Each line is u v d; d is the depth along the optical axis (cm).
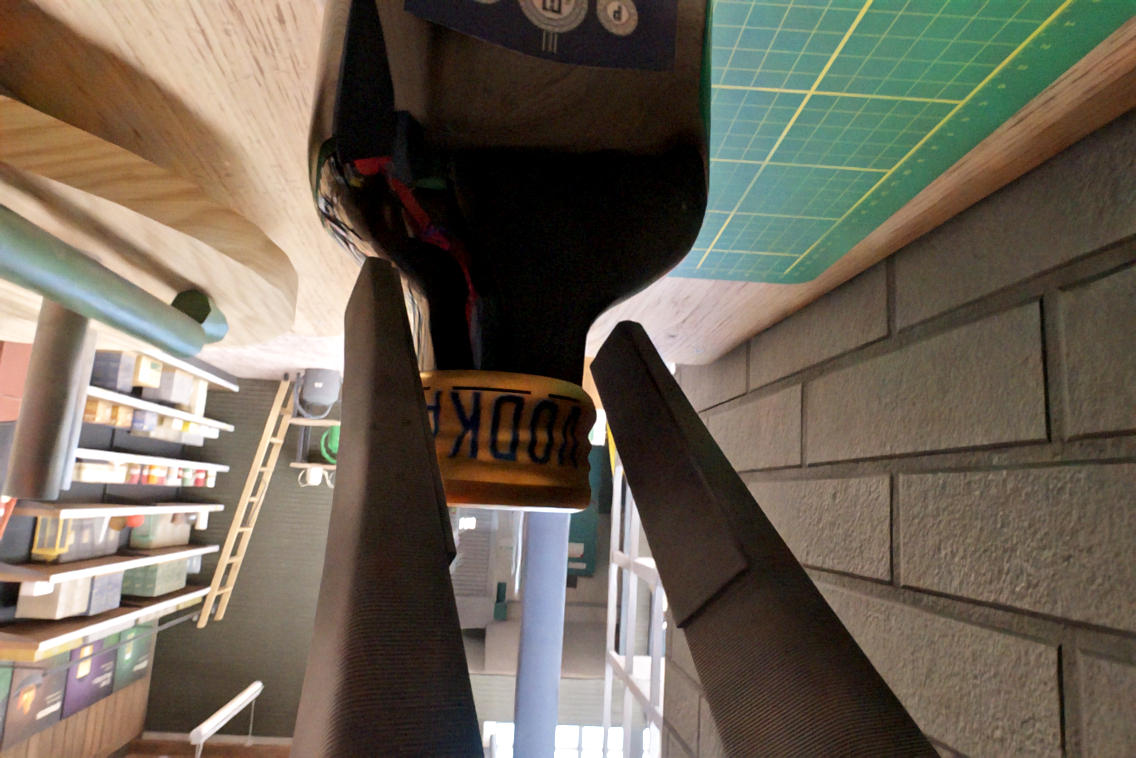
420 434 7.7
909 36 20.1
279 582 634.8
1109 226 24.7
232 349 523.5
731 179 29.7
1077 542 25.1
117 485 530.3
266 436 603.3
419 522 6.8
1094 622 24.2
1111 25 19.1
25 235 20.1
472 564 1127.7
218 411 653.9
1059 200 27.1
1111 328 24.4
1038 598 26.7
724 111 24.6
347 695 5.3
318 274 47.9
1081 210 26.0
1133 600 22.8
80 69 25.0
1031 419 27.8
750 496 9.7
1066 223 26.7
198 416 589.5
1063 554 25.7
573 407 10.2
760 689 8.3
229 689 617.4
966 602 30.8
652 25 10.7
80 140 22.9
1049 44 20.1
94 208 24.3
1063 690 25.2
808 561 46.3
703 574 9.3
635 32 10.6
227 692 616.9
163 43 23.2
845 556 41.6
